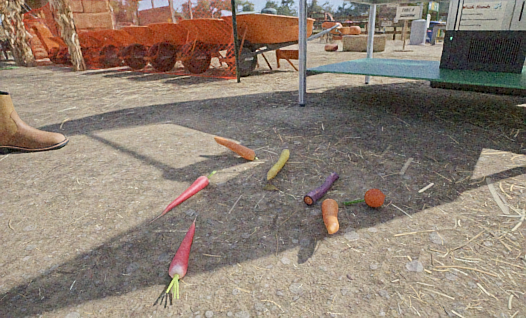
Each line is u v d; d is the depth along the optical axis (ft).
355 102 6.211
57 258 2.030
